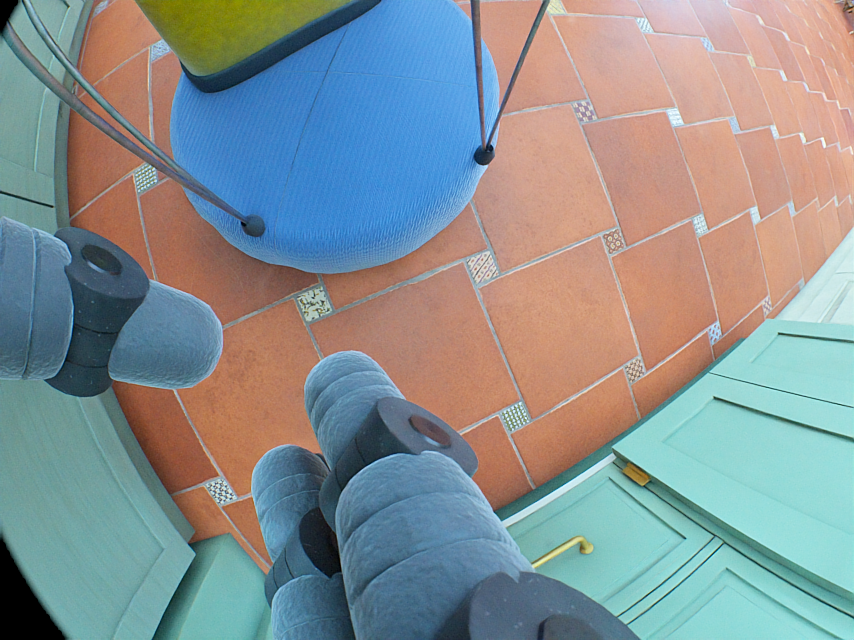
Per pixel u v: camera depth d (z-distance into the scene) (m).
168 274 0.427
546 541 0.461
